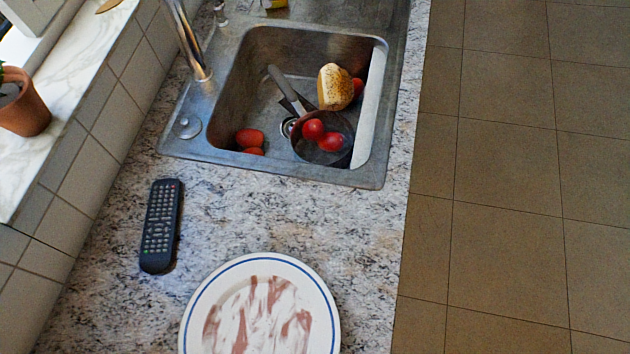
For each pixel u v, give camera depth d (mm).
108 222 807
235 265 718
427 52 2158
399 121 882
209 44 1023
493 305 1536
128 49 827
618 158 1797
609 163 1788
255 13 1076
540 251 1622
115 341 698
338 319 664
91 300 735
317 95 1144
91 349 694
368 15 1048
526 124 1909
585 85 1997
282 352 656
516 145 1859
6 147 670
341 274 731
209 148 874
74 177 734
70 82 731
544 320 1499
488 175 1795
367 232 766
